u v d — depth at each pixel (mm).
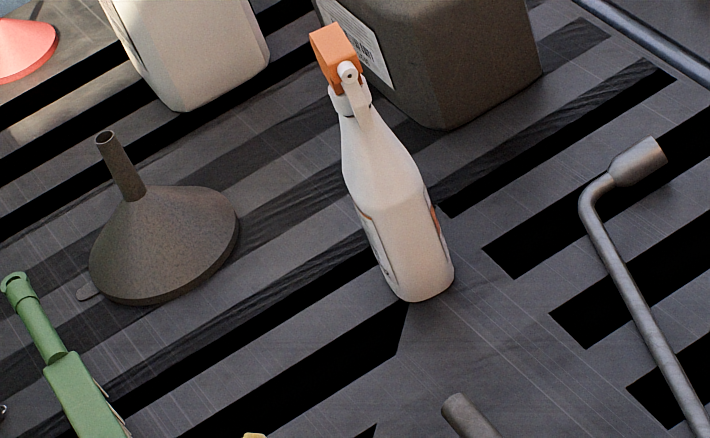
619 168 1201
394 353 1161
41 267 1396
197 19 1457
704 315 1089
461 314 1171
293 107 1470
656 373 1061
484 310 1166
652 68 1336
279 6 1631
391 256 1159
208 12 1459
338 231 1299
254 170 1408
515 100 1364
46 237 1432
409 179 1118
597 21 1426
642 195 1211
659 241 1164
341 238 1290
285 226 1328
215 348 1231
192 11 1450
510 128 1334
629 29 1429
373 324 1194
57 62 1701
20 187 1515
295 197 1356
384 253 1159
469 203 1272
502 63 1334
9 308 1363
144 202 1302
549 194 1248
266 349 1211
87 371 1168
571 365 1093
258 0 1656
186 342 1249
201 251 1304
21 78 1699
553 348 1112
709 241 1146
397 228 1134
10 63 1695
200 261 1301
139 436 1179
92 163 1507
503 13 1302
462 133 1351
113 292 1313
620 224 1193
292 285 1262
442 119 1343
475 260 1214
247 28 1496
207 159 1447
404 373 1141
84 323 1311
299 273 1272
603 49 1382
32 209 1477
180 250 1299
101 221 1423
